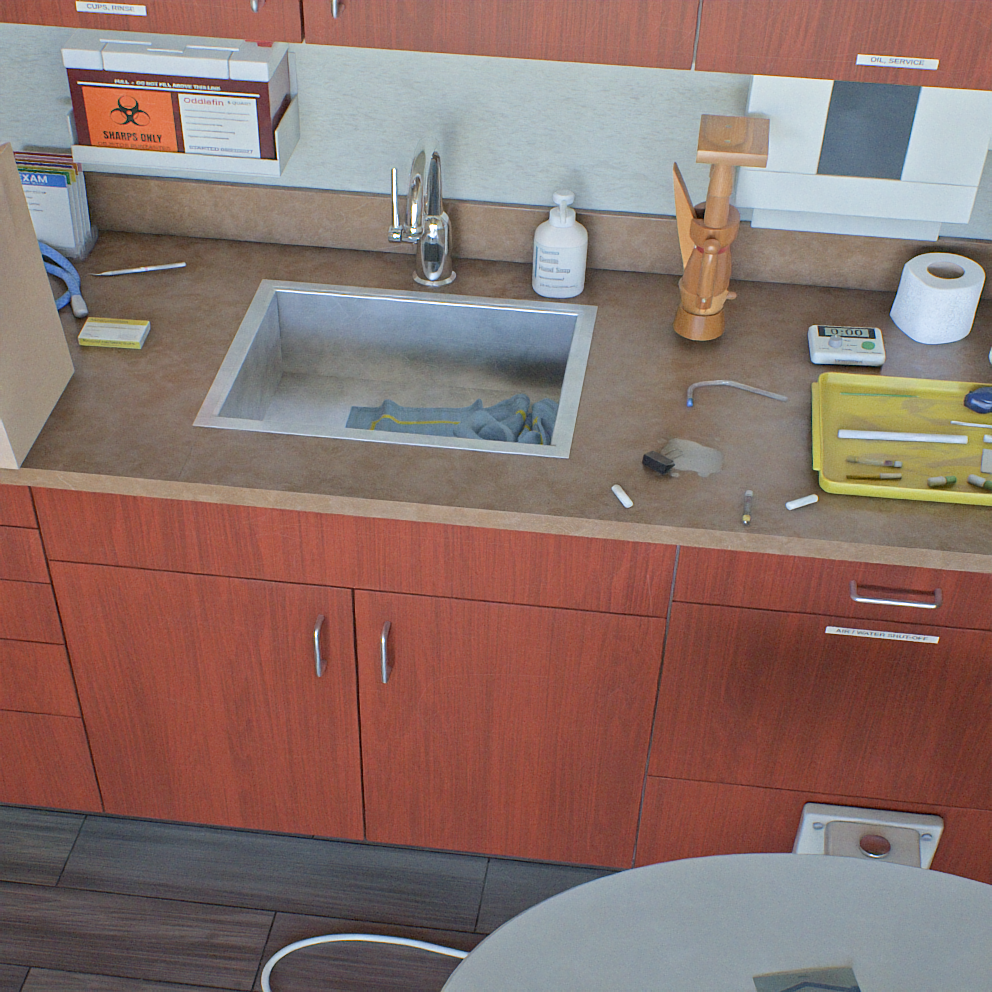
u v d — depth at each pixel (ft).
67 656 7.890
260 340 7.770
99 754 8.396
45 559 7.437
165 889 8.774
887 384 7.421
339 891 8.785
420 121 7.760
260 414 7.949
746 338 7.727
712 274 7.226
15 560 7.460
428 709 7.840
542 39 6.247
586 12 6.151
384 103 7.717
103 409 7.226
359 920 8.656
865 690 7.387
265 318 7.812
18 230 6.775
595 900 5.545
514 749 7.971
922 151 7.174
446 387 8.238
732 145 6.896
